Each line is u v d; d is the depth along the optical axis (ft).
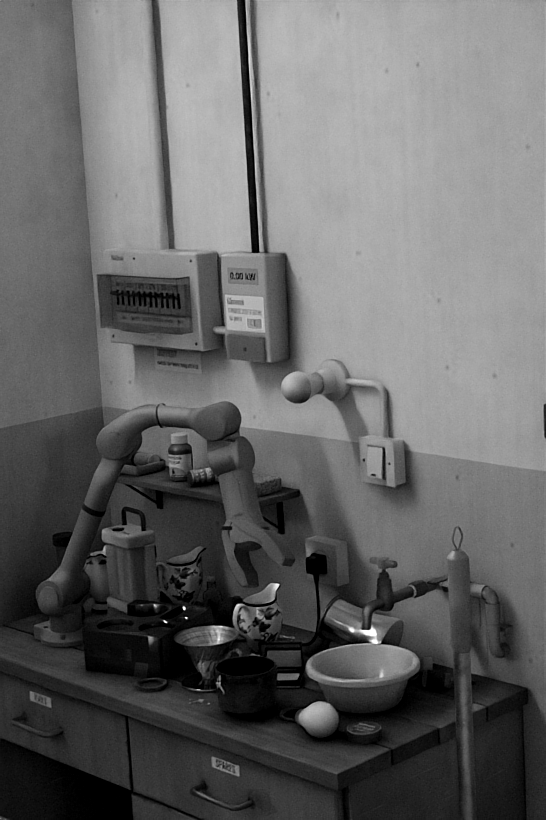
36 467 11.811
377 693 9.298
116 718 9.994
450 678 9.674
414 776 9.068
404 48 9.563
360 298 10.136
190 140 11.015
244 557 10.200
